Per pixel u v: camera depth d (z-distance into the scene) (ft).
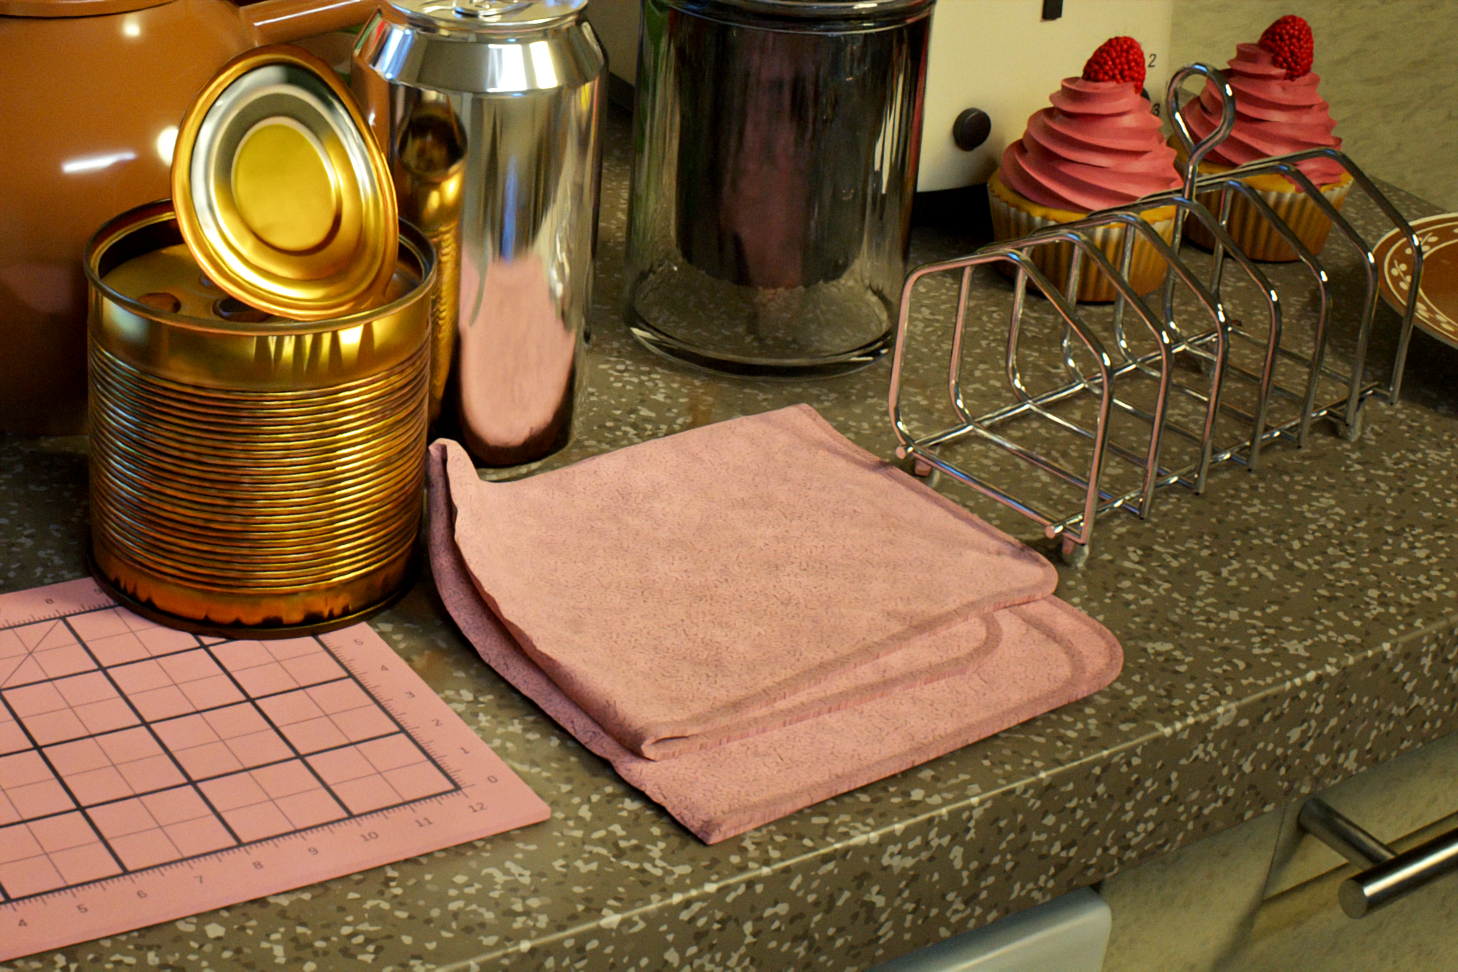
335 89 2.032
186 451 1.959
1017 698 1.905
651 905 1.695
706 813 1.771
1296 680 1.939
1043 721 1.896
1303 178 2.283
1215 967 2.252
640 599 2.029
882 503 2.188
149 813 1.777
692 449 2.247
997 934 2.023
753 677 1.917
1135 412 2.305
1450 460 2.286
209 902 1.683
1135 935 2.172
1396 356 2.306
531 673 1.947
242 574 1.980
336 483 1.971
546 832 1.775
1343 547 2.137
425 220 2.168
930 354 2.522
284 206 1.975
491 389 2.208
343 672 1.956
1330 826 2.193
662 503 2.178
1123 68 2.610
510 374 2.207
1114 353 2.522
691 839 1.765
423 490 2.083
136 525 2.008
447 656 1.998
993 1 2.737
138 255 2.131
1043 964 2.028
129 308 1.947
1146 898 2.160
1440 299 2.494
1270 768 1.959
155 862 1.722
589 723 1.881
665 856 1.746
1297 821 2.231
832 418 2.390
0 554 2.140
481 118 2.126
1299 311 2.616
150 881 1.701
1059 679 1.929
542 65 2.132
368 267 1.992
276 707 1.909
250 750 1.854
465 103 2.124
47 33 2.230
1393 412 2.386
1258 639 1.998
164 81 2.236
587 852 1.752
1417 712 2.035
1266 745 1.946
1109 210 2.296
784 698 1.898
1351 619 2.021
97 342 2.008
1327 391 2.433
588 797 1.815
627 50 3.098
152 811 1.779
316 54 2.560
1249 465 2.197
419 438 2.036
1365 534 2.157
